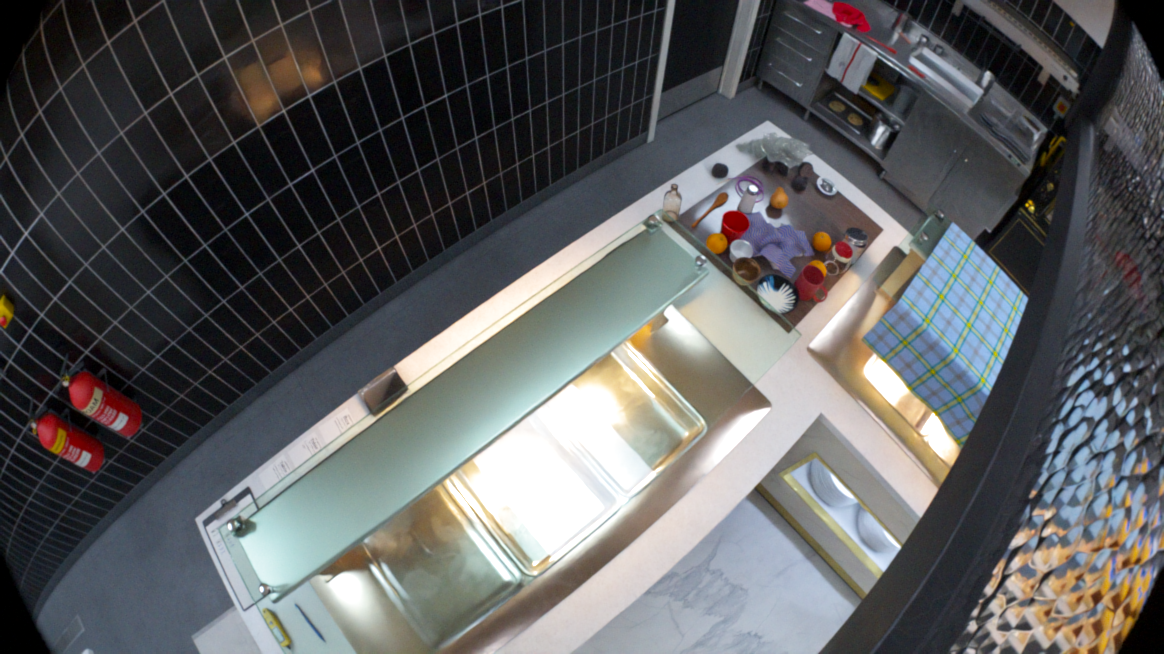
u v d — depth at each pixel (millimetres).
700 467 1315
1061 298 238
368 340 2470
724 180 1828
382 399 1385
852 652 164
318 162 1680
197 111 1168
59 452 1182
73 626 1389
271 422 2232
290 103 1418
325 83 1463
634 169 3072
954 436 1194
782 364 1470
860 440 1352
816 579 1942
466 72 1864
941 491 219
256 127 1382
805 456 1646
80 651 1301
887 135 2961
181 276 1509
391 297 2568
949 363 1099
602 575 1179
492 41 1827
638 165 3091
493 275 2671
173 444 1972
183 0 873
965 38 2387
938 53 2540
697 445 1345
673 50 2807
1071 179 326
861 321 1544
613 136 2906
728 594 1927
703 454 1333
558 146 2636
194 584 1779
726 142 3237
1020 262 2522
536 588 1155
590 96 2496
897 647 151
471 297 2604
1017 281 2610
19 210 750
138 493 1923
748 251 1632
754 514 2099
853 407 1403
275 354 2192
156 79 978
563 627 1112
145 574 1745
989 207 2468
